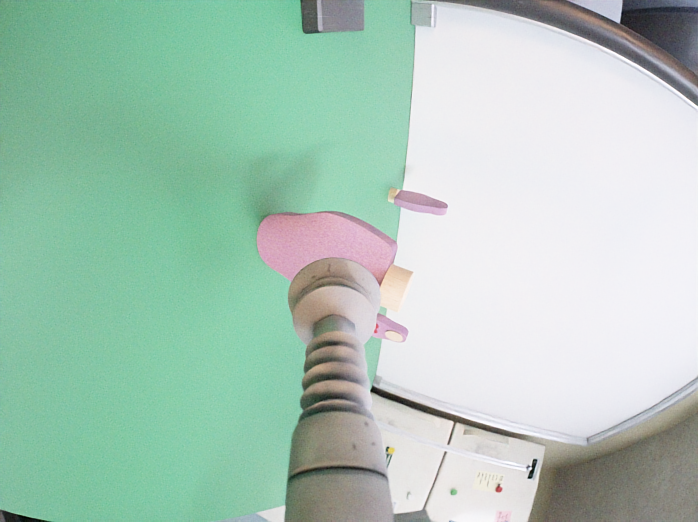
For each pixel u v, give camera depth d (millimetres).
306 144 160
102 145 57
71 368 61
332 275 92
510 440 955
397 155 362
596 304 407
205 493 151
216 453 158
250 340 169
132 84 57
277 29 99
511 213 393
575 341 491
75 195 54
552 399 676
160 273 94
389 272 121
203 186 102
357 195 268
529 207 371
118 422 81
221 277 129
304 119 149
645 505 411
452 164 388
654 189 231
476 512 760
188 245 104
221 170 108
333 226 126
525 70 246
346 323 80
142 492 93
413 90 335
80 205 57
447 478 883
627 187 259
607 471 822
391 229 463
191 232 103
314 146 169
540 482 1278
